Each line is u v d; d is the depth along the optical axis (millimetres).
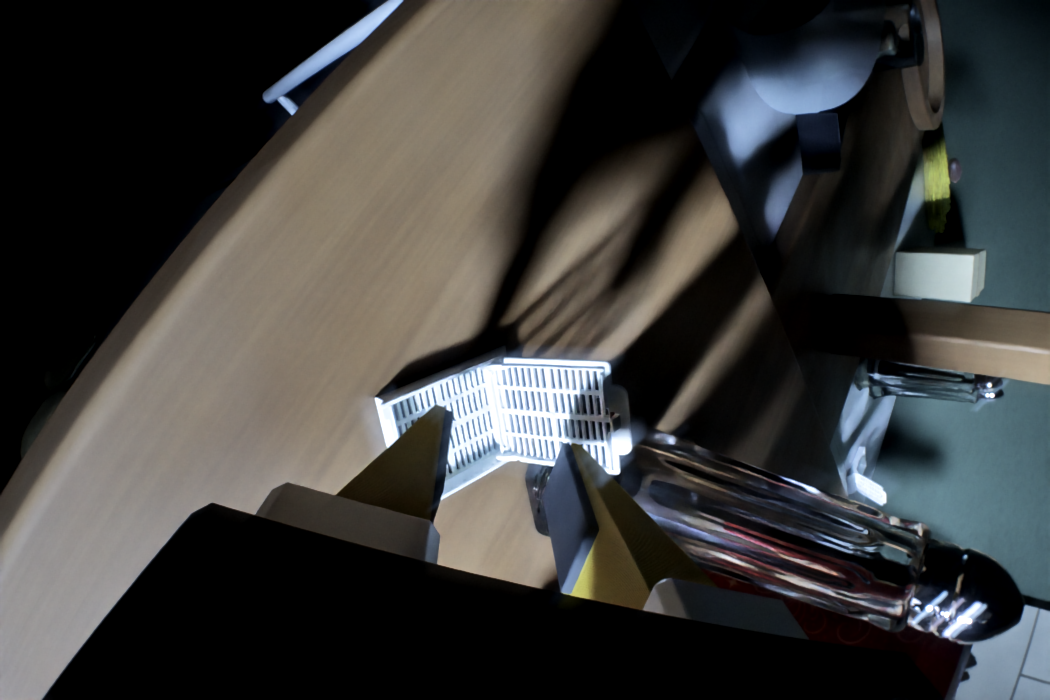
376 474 75
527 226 147
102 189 752
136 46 748
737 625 58
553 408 134
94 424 87
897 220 468
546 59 144
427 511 69
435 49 121
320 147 108
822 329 351
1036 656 383
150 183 797
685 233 198
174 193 823
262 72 882
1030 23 758
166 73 785
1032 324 265
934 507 520
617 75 164
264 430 108
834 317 346
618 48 162
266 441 108
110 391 89
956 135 748
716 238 214
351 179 113
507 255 144
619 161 169
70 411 95
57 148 700
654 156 181
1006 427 514
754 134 288
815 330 345
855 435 497
